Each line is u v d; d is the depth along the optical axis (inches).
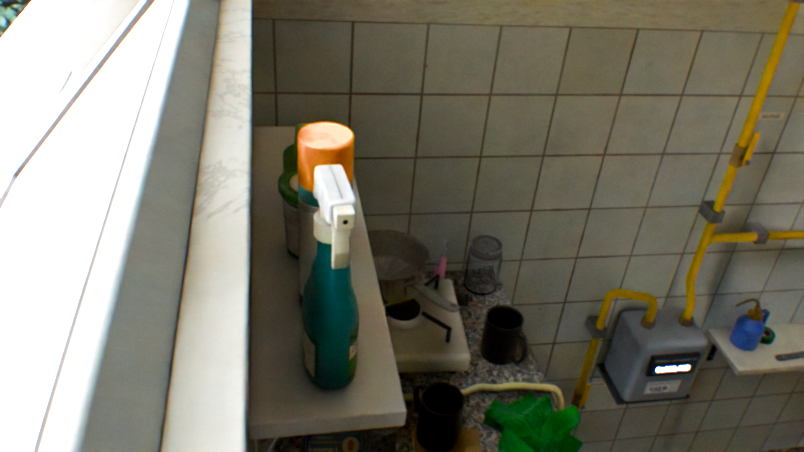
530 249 69.68
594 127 62.90
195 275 16.55
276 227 36.28
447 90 58.19
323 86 56.02
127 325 4.07
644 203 68.97
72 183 8.69
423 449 50.96
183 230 5.16
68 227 7.28
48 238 7.84
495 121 60.69
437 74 57.22
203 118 6.73
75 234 6.80
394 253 62.58
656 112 63.20
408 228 65.48
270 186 39.54
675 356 72.56
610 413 87.05
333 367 26.64
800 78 63.94
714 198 70.24
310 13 52.59
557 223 68.41
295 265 33.80
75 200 7.85
